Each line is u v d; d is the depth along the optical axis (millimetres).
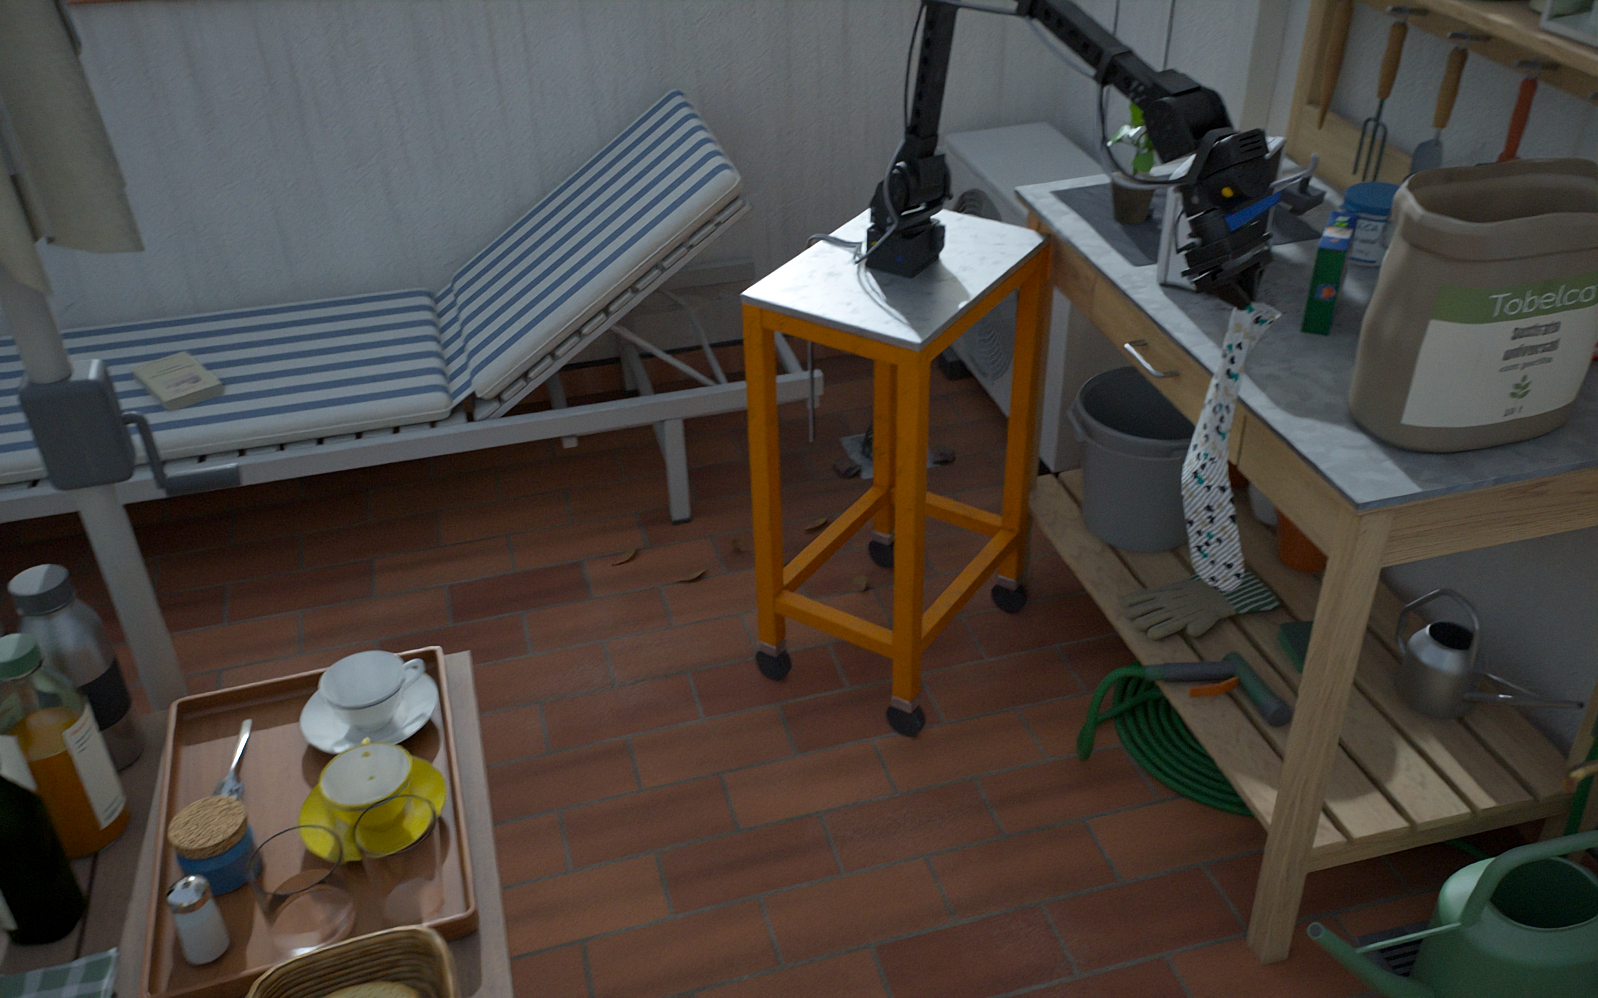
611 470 3335
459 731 1565
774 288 2284
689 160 2930
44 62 1266
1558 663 2257
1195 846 2371
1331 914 2259
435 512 3203
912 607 2405
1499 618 2364
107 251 1355
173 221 3144
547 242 3098
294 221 3213
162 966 1317
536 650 2803
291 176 3160
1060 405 3063
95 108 1321
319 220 3226
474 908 1332
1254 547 2649
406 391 2899
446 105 3169
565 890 2313
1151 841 2380
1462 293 1657
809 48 3329
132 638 1598
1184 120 1693
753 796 2472
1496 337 1681
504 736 2606
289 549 3096
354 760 1453
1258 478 1943
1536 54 2035
